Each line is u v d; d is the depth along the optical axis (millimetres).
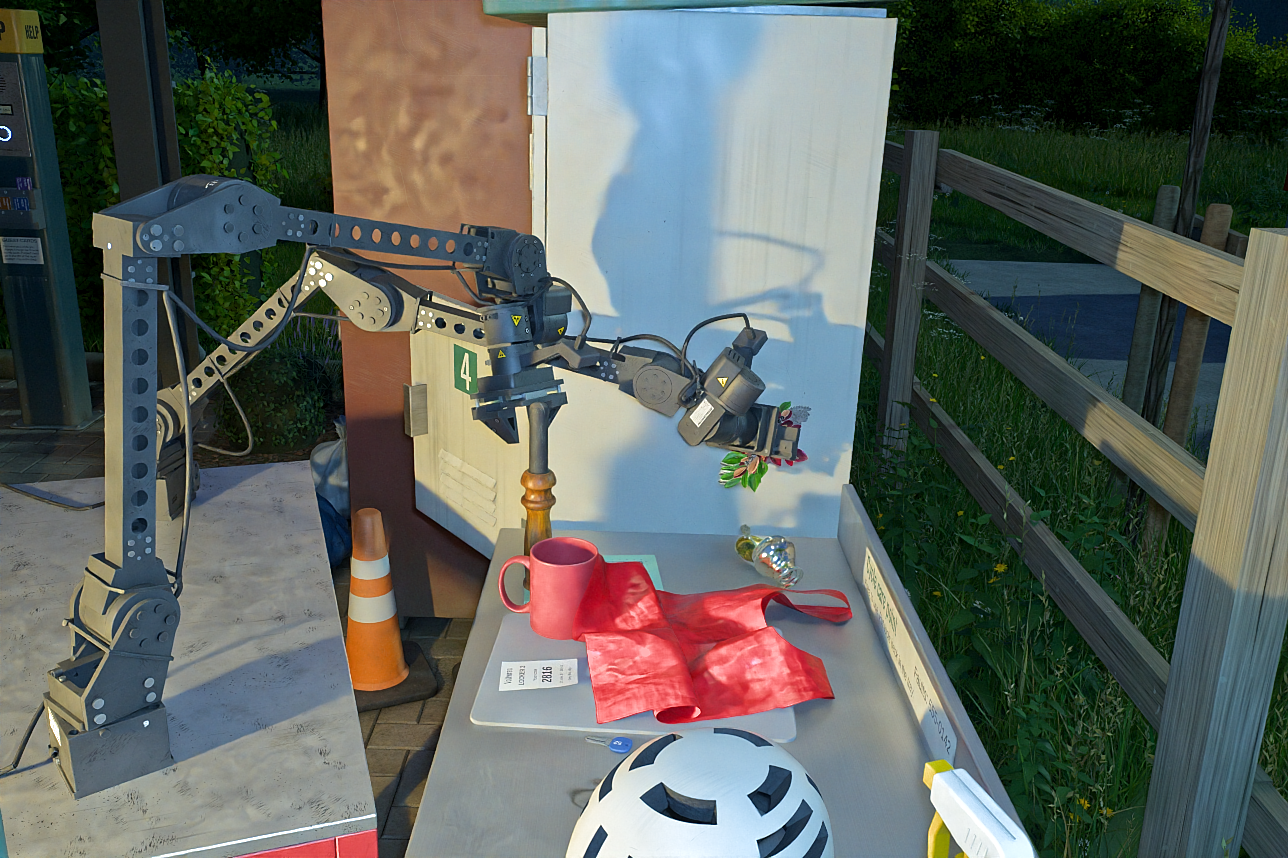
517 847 974
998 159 16114
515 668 1242
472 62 2530
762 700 1185
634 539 1593
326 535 3271
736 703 1179
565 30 1464
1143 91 20862
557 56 1474
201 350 5052
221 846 995
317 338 5521
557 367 1613
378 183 2617
